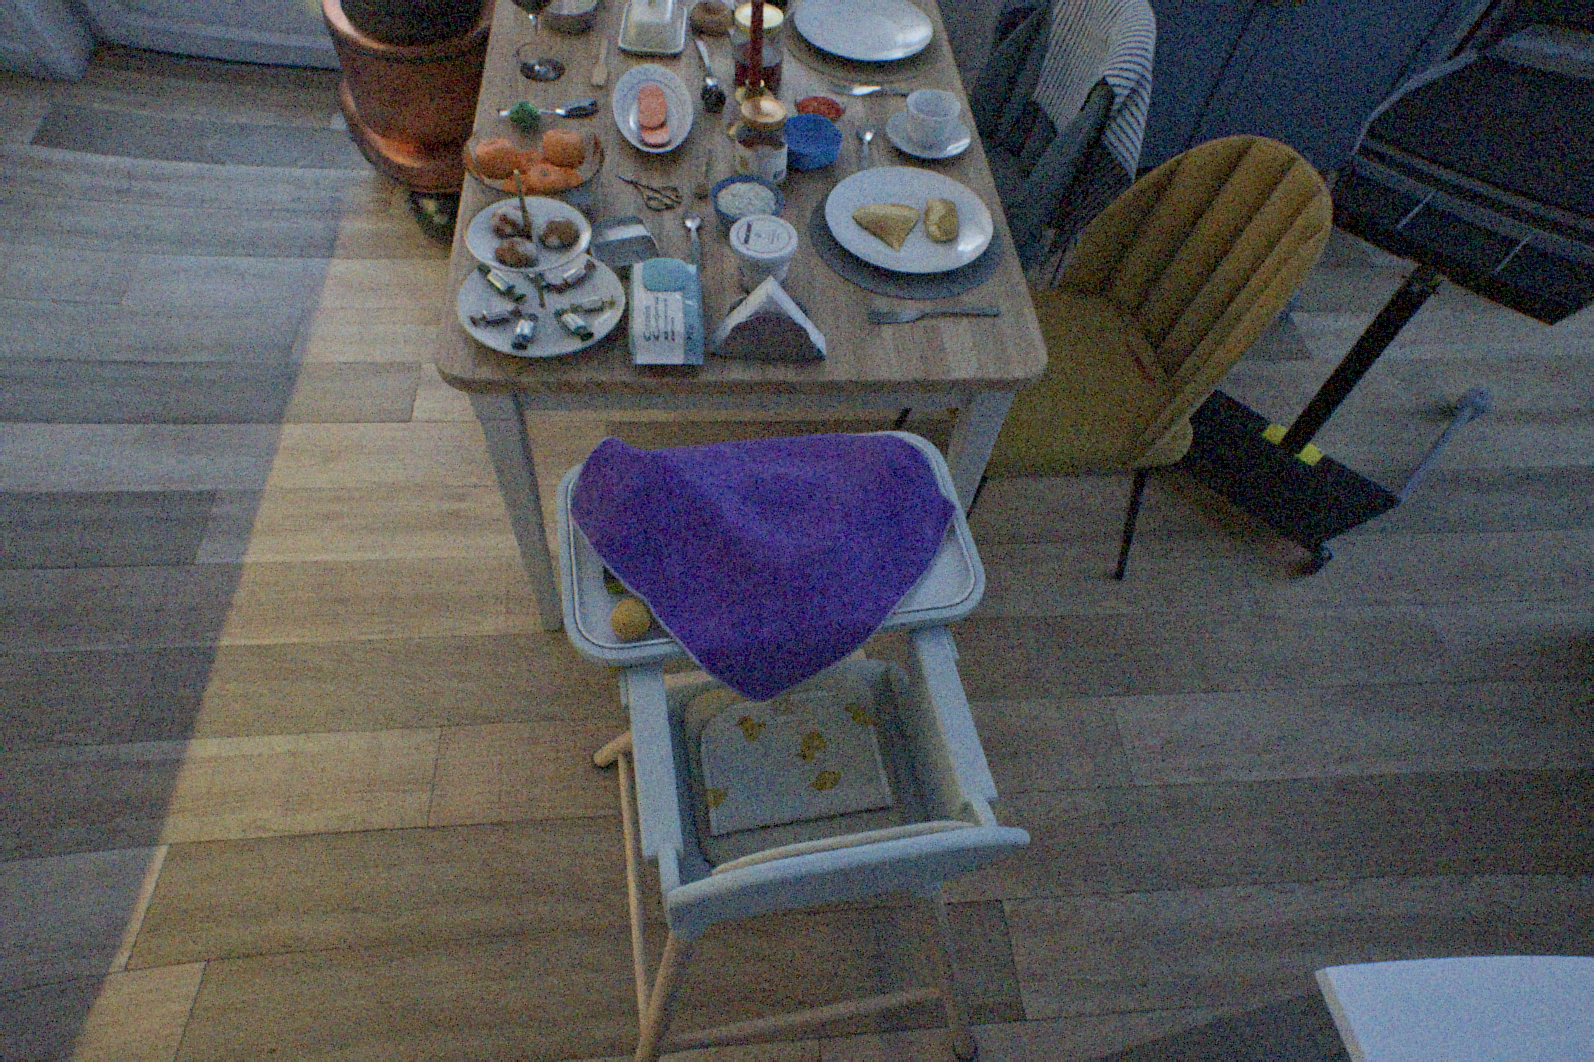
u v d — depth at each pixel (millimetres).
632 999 1509
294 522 1964
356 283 2377
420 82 2161
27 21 2604
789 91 1664
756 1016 1509
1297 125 2654
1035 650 1930
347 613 1855
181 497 1976
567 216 1221
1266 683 1930
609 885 1603
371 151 2314
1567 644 2044
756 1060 1474
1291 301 2490
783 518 1074
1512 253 1558
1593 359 2570
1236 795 1787
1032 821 1725
